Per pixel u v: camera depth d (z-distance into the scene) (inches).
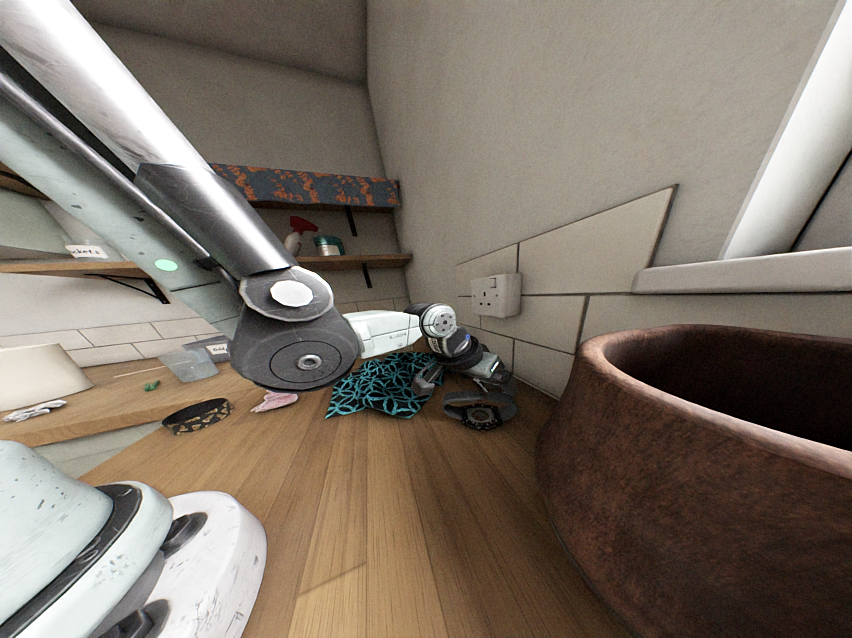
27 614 2.27
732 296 4.46
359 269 35.31
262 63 23.46
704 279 4.29
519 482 6.05
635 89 5.12
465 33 9.58
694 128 4.48
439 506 5.58
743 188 4.14
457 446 7.66
